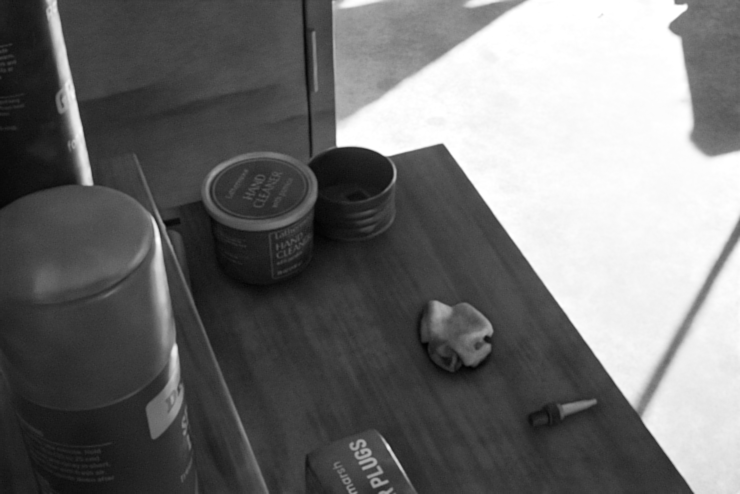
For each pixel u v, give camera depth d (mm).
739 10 3429
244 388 1224
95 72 1439
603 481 1135
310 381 1231
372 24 3385
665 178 2863
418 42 3314
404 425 1187
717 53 3264
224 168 1340
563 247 2683
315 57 1531
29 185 577
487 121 3038
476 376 1234
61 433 437
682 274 2615
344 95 3127
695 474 2216
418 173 1484
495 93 3130
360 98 3117
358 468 1000
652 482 1134
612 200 2804
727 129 3007
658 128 3012
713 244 2687
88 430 435
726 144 2961
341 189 1455
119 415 435
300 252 1329
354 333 1281
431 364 1247
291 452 1163
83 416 430
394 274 1349
